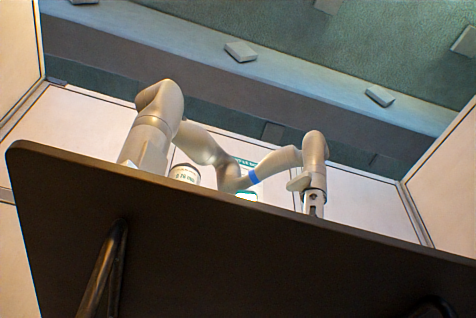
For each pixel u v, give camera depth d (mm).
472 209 1398
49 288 734
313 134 983
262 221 537
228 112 4568
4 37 1212
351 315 718
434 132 3679
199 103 4507
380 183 1820
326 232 543
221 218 539
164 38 3342
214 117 4636
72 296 751
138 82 4366
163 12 3770
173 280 675
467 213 1416
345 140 3764
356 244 558
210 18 3777
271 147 1748
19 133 1328
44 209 555
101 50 3267
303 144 991
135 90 4446
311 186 886
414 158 3853
